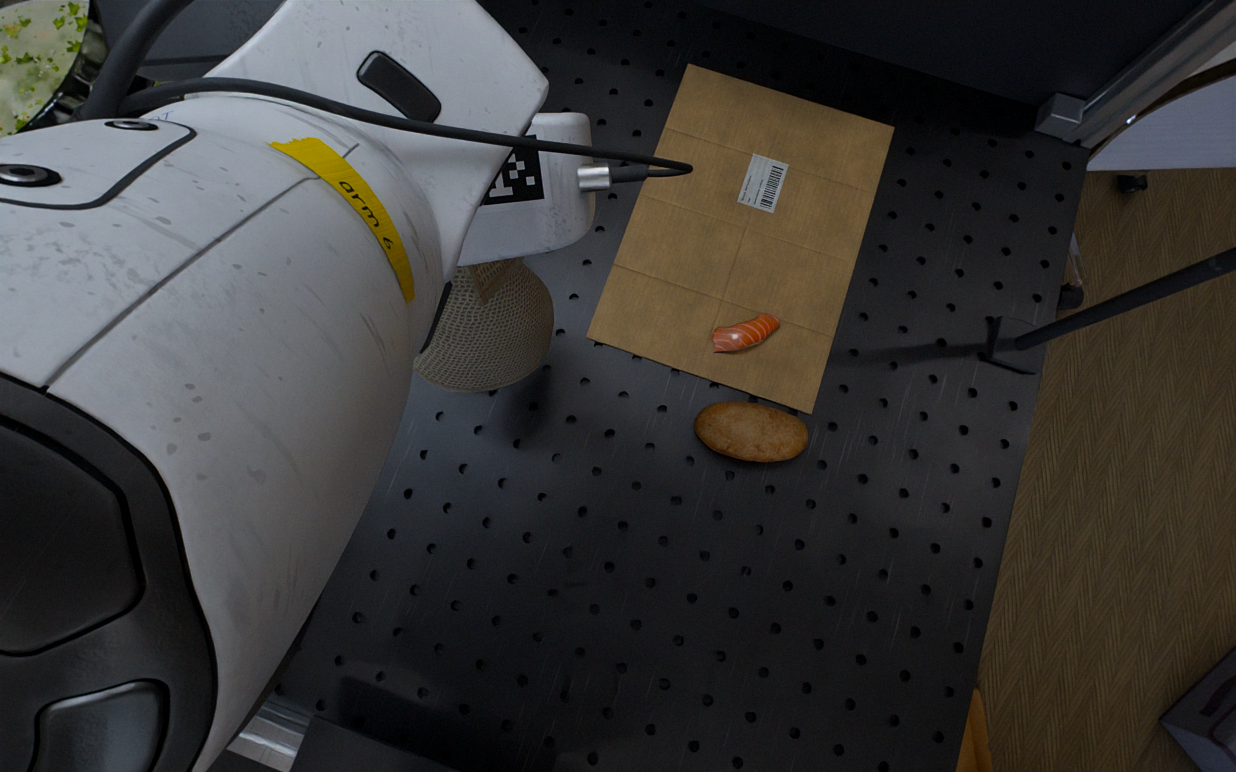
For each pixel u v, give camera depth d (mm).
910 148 843
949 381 775
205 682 71
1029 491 1488
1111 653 1416
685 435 760
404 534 735
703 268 799
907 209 822
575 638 712
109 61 142
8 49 652
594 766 686
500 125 176
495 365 573
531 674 704
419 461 752
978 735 1356
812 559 731
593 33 874
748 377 771
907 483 749
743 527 738
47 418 60
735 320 785
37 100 641
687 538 735
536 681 703
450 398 768
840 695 701
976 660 709
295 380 85
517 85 174
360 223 128
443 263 183
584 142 247
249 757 649
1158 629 1426
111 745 67
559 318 789
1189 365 1553
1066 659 1413
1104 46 740
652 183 823
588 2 884
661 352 777
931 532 738
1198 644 1420
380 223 146
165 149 97
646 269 799
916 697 701
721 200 819
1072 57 767
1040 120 834
